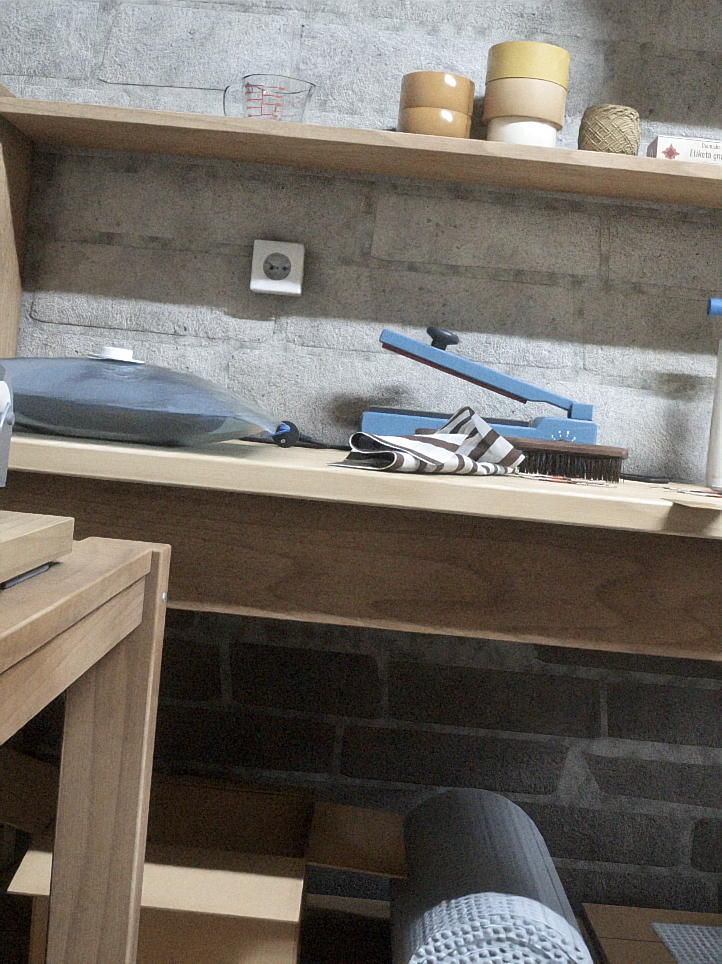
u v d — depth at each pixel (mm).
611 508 1159
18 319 1843
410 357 1756
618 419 1847
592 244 1835
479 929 1297
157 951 1408
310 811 1638
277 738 1875
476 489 1159
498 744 1872
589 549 1211
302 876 1367
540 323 1842
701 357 1841
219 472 1161
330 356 1849
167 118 1640
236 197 1837
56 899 1034
